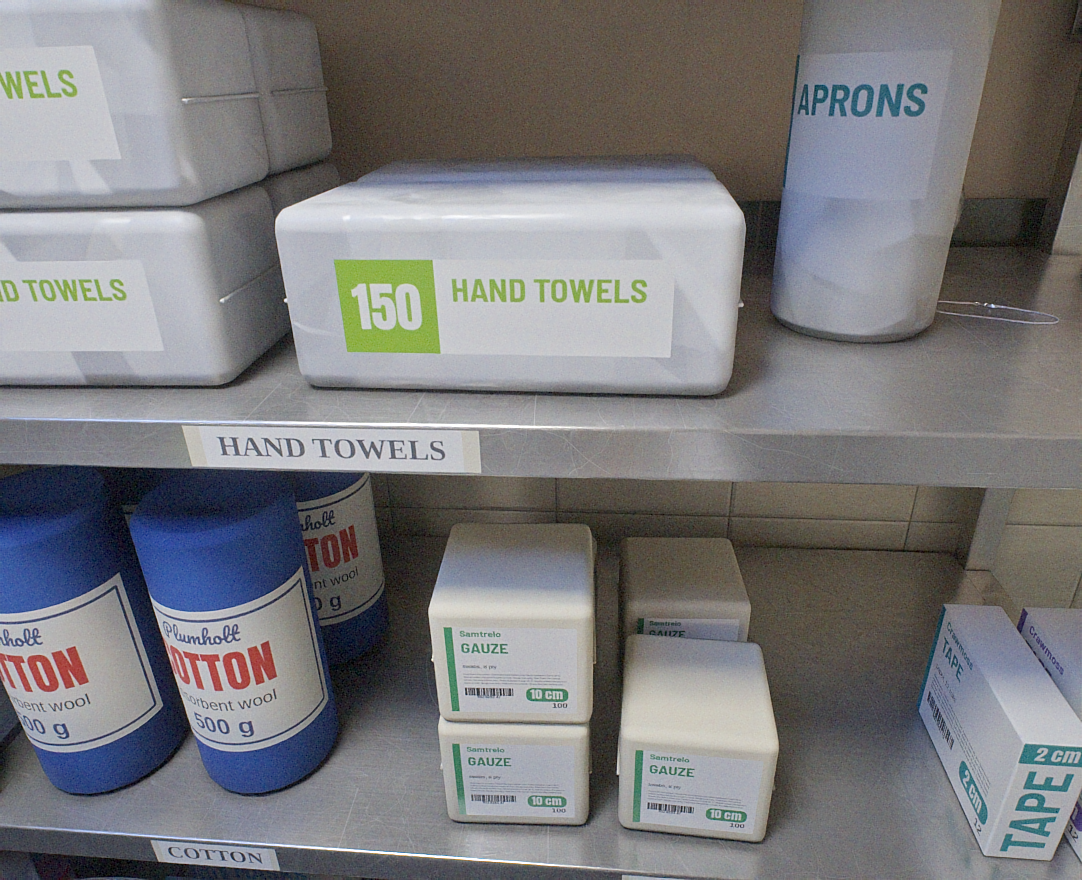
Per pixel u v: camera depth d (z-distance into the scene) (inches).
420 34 27.03
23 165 15.04
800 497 33.57
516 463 15.28
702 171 18.91
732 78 26.71
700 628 24.92
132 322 16.28
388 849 21.39
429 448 15.30
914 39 15.54
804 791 22.72
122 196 15.24
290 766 22.90
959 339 18.72
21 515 20.46
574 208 14.50
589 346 15.41
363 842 21.61
